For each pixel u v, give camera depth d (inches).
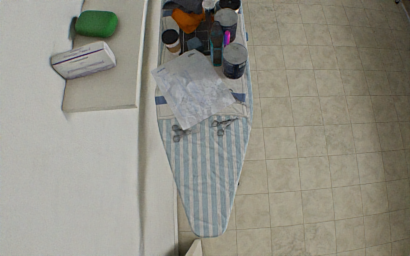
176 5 41.84
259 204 66.25
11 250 10.94
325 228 63.86
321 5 83.52
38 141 14.63
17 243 11.54
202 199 33.51
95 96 17.63
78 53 15.89
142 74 40.78
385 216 63.81
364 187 66.36
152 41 48.20
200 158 34.99
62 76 17.65
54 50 16.43
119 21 19.39
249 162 69.31
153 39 49.07
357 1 84.30
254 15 82.37
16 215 11.87
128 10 19.67
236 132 35.84
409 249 60.64
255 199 66.63
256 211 65.78
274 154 69.71
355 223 63.80
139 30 19.05
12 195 11.78
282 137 70.93
